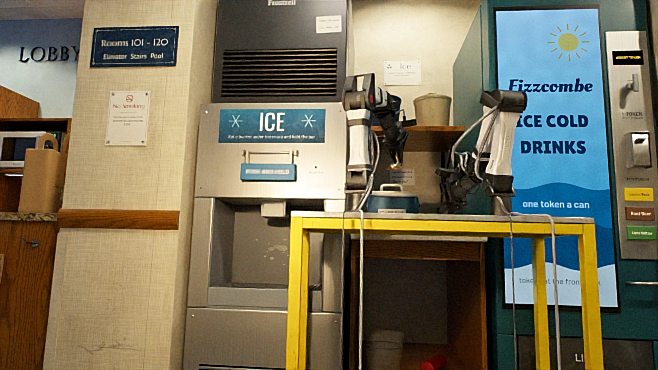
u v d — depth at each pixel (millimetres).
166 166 1639
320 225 1248
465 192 1613
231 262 1878
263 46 1826
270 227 1895
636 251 1532
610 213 1559
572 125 1616
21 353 1629
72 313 1591
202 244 1639
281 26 1832
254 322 1580
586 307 1198
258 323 1579
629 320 1508
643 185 1562
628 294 1520
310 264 1857
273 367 1552
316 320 1561
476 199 1849
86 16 1762
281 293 1588
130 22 1739
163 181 1631
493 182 1399
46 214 1687
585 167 1590
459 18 2503
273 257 1875
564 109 1627
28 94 3862
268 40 1828
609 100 1622
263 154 1668
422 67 2482
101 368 1552
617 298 1517
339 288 1570
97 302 1588
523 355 1716
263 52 1823
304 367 1486
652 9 1668
